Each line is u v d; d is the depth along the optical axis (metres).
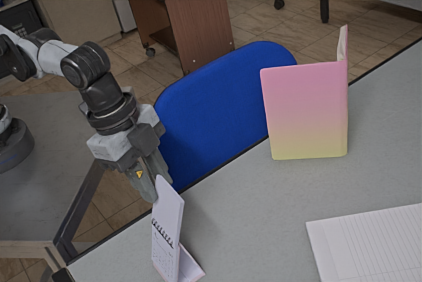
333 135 0.855
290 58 1.111
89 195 0.950
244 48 1.065
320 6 2.853
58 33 2.991
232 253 0.761
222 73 1.045
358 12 2.931
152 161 0.677
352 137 0.923
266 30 2.982
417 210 0.741
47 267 1.609
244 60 1.063
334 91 0.794
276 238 0.767
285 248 0.749
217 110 1.062
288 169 0.888
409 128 0.912
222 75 1.046
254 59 1.074
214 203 0.856
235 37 2.990
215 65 1.037
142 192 0.686
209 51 2.600
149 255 0.791
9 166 0.998
